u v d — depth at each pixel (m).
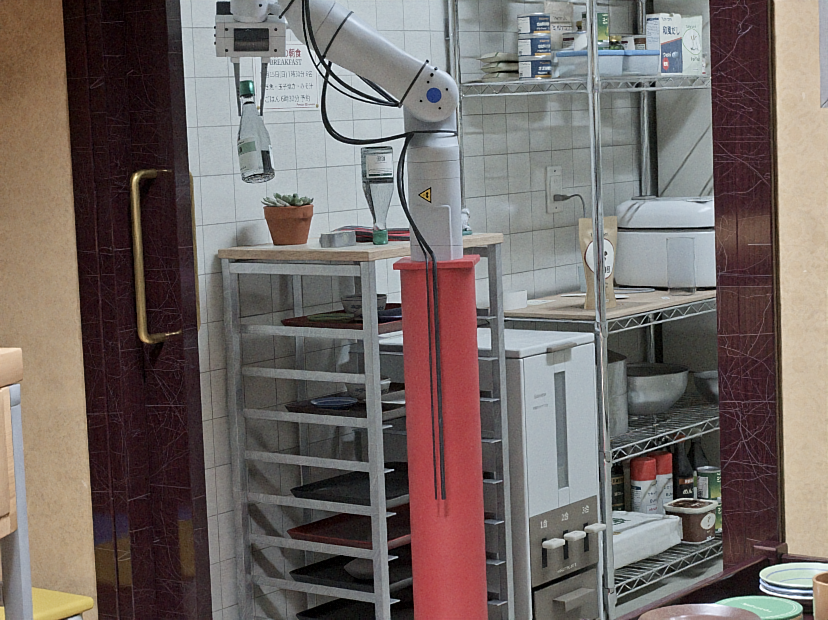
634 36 4.894
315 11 3.261
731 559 2.221
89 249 2.814
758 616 1.879
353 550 3.847
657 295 4.809
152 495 2.868
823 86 2.075
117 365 2.810
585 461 4.333
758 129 2.138
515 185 4.816
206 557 2.848
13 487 2.002
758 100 2.134
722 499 2.220
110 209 2.784
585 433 4.330
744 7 2.133
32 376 2.938
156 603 2.888
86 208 2.808
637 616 1.926
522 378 4.123
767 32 2.120
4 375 1.987
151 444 2.858
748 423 2.185
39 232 2.893
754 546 2.161
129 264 2.815
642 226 4.923
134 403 2.832
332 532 4.041
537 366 4.167
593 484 4.363
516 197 4.821
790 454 2.170
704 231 4.851
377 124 4.370
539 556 4.196
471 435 3.363
